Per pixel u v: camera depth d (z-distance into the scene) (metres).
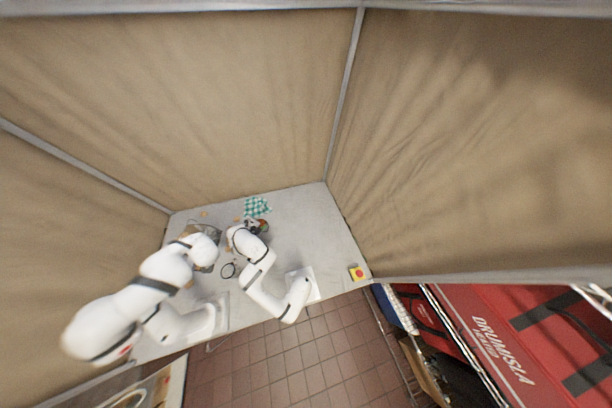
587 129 0.181
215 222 0.979
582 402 0.349
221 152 0.738
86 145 0.560
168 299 0.728
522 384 0.424
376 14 0.413
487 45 0.237
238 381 1.109
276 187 1.123
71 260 0.519
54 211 0.509
